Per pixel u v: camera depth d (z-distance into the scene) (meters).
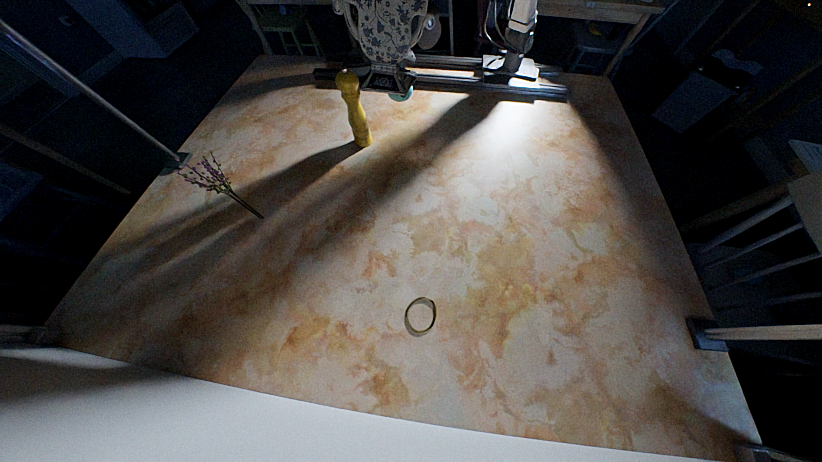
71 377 0.306
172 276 0.496
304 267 0.505
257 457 0.216
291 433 0.275
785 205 0.542
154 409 0.268
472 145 0.671
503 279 0.490
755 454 0.328
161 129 1.792
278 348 0.431
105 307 0.464
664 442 0.358
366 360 0.422
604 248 0.520
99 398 0.266
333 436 0.285
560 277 0.490
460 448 0.303
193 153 0.671
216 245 0.530
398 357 0.424
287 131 0.707
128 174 1.573
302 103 0.771
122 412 0.247
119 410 0.250
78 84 0.434
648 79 2.063
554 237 0.534
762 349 0.644
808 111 1.348
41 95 1.885
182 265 0.508
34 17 1.747
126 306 0.465
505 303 0.467
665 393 0.390
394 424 0.355
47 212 1.430
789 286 0.729
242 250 0.524
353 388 0.401
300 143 0.682
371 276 0.495
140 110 1.916
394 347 0.432
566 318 0.452
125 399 0.278
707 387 0.392
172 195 0.599
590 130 0.701
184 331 0.443
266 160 0.652
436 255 0.516
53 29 1.854
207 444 0.221
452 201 0.581
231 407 0.316
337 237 0.538
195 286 0.485
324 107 0.759
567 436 0.366
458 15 2.670
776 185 0.685
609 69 1.426
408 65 0.872
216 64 2.236
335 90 0.803
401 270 0.501
